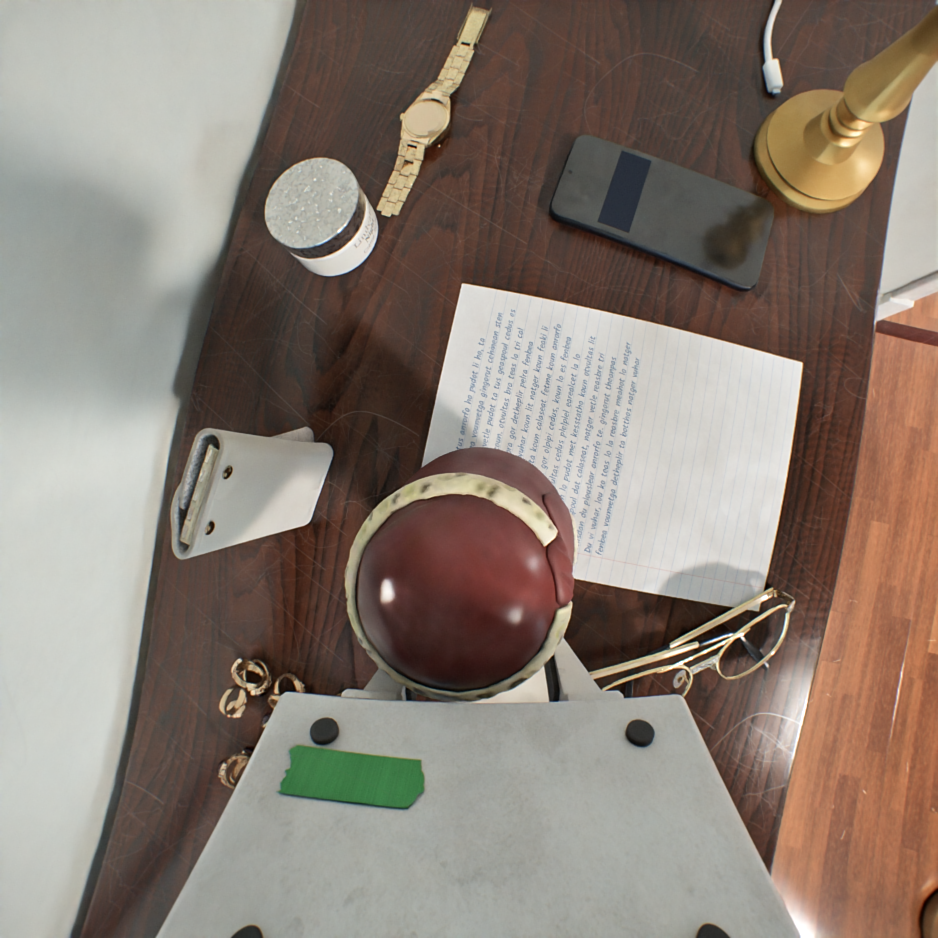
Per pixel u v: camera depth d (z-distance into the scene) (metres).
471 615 0.100
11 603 0.212
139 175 0.233
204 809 0.279
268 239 0.294
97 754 0.283
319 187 0.245
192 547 0.167
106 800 0.300
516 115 0.288
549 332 0.280
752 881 0.060
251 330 0.292
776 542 0.267
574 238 0.282
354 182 0.244
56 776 0.258
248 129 0.308
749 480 0.270
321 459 0.268
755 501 0.269
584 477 0.275
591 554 0.273
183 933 0.055
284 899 0.058
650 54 0.285
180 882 0.278
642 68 0.285
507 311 0.282
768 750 0.261
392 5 0.298
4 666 0.215
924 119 0.525
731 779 0.262
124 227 0.231
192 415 0.291
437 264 0.286
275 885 0.059
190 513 0.169
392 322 0.286
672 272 0.278
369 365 0.286
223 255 0.321
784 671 0.263
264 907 0.057
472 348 0.282
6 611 0.211
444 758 0.081
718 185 0.269
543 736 0.086
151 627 0.289
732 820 0.068
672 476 0.272
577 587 0.273
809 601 0.264
